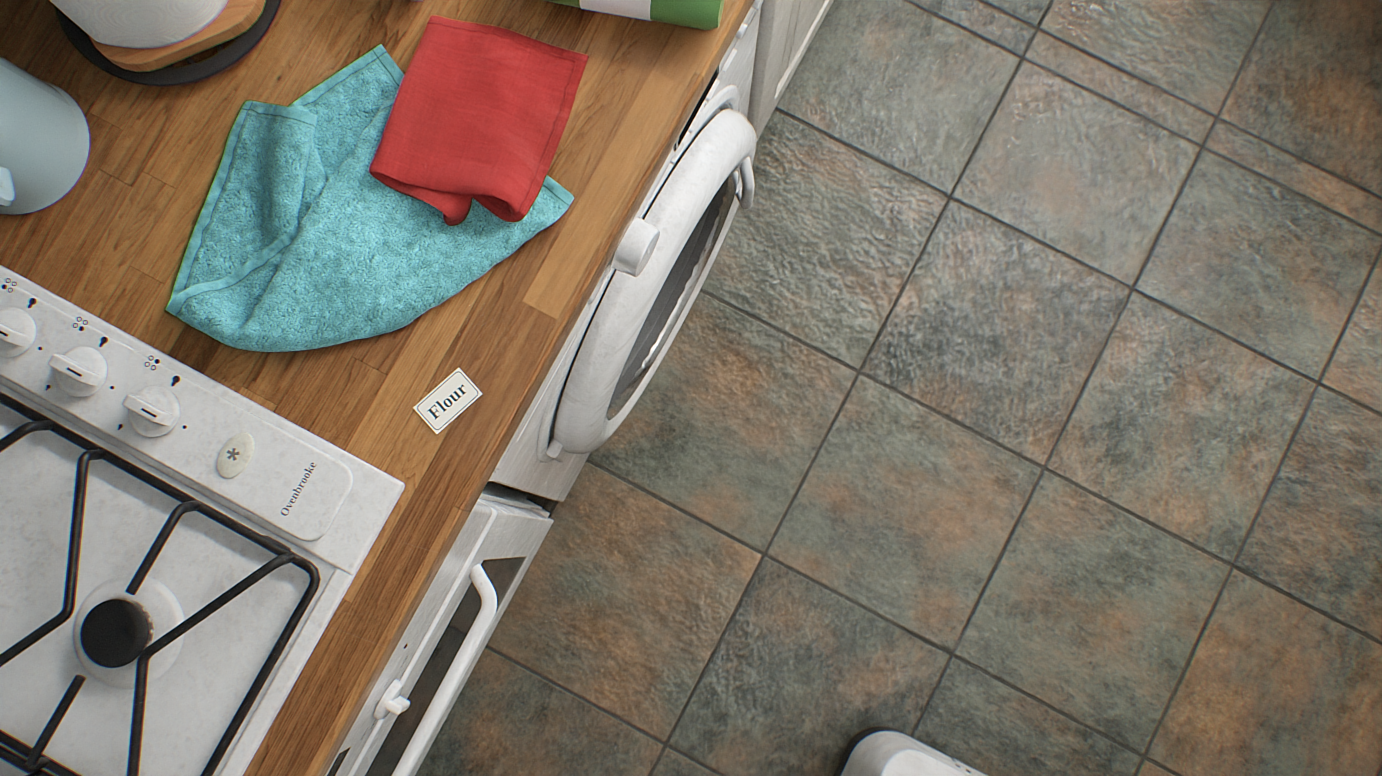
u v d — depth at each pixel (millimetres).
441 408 966
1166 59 1958
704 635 1836
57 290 982
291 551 934
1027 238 1920
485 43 999
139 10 913
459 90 987
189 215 990
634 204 1000
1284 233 1919
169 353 975
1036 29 1967
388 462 962
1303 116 1945
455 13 1013
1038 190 1929
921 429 1878
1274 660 1830
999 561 1851
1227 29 1965
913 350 1894
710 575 1848
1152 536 1855
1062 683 1825
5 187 898
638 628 1837
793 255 1915
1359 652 1831
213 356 974
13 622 937
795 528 1857
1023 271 1911
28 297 963
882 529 1857
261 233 982
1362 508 1860
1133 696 1823
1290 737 1814
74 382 942
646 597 1844
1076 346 1895
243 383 971
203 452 946
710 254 1592
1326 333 1897
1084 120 1945
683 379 1889
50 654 934
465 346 975
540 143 981
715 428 1878
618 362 1258
